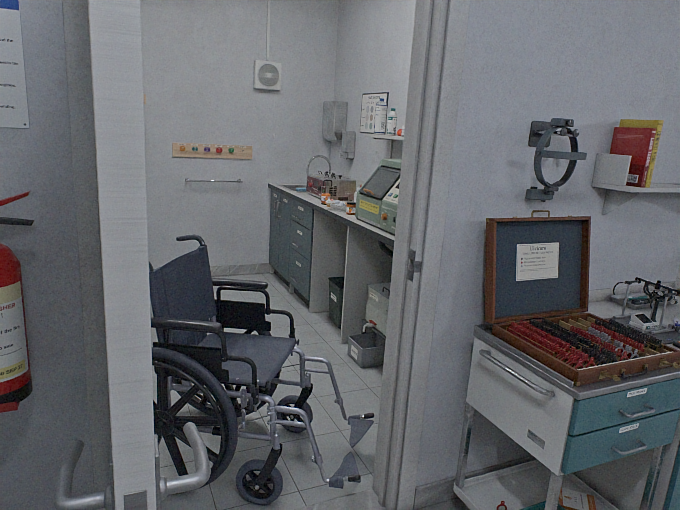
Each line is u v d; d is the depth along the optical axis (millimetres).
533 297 1843
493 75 1671
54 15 1154
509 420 1655
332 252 3969
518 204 1851
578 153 1658
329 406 2701
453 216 1746
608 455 1528
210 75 4357
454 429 2003
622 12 1827
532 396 1558
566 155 1656
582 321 1869
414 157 1682
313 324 3789
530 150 1812
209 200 4614
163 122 4298
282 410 1894
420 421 1897
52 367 1339
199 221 4624
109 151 441
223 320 2393
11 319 1138
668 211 2206
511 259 1788
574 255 1912
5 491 1368
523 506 1880
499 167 1774
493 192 1791
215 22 4270
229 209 4708
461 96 1641
